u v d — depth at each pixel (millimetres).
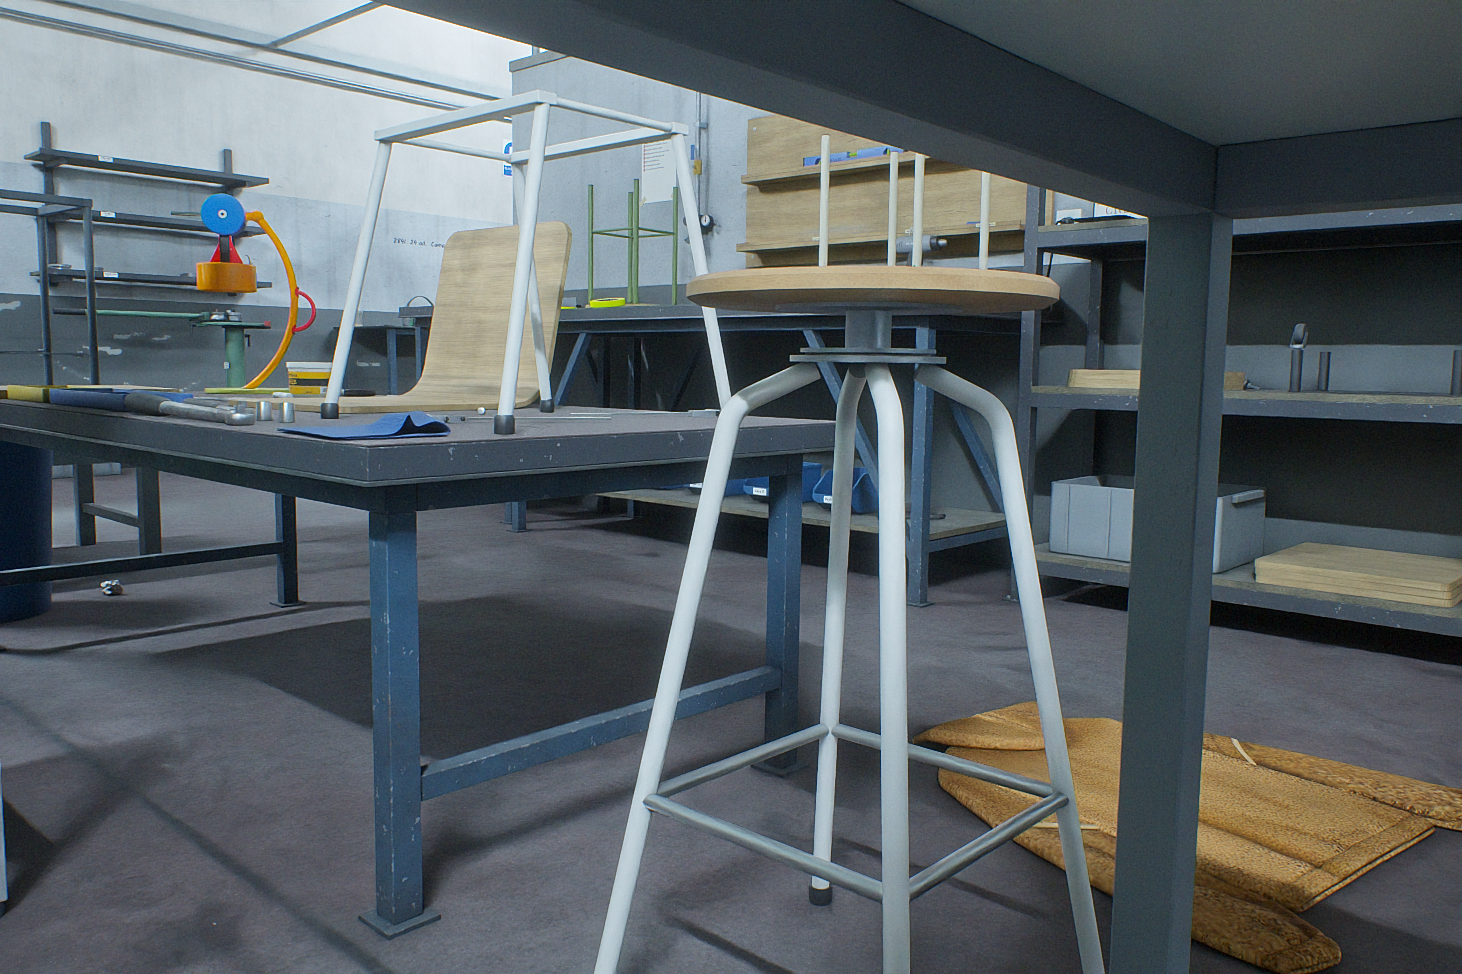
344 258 7540
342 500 1324
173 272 6737
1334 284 3000
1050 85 497
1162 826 707
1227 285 692
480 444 1286
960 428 3699
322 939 1288
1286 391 2848
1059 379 3552
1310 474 3072
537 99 1405
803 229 4184
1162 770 705
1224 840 1540
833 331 4022
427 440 1252
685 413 1887
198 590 3197
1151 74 502
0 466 2732
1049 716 1106
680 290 4672
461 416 1602
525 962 1245
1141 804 716
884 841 904
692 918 1349
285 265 2783
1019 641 2737
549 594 3210
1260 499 3054
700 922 1340
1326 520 3052
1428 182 588
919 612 3044
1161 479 693
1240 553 2966
